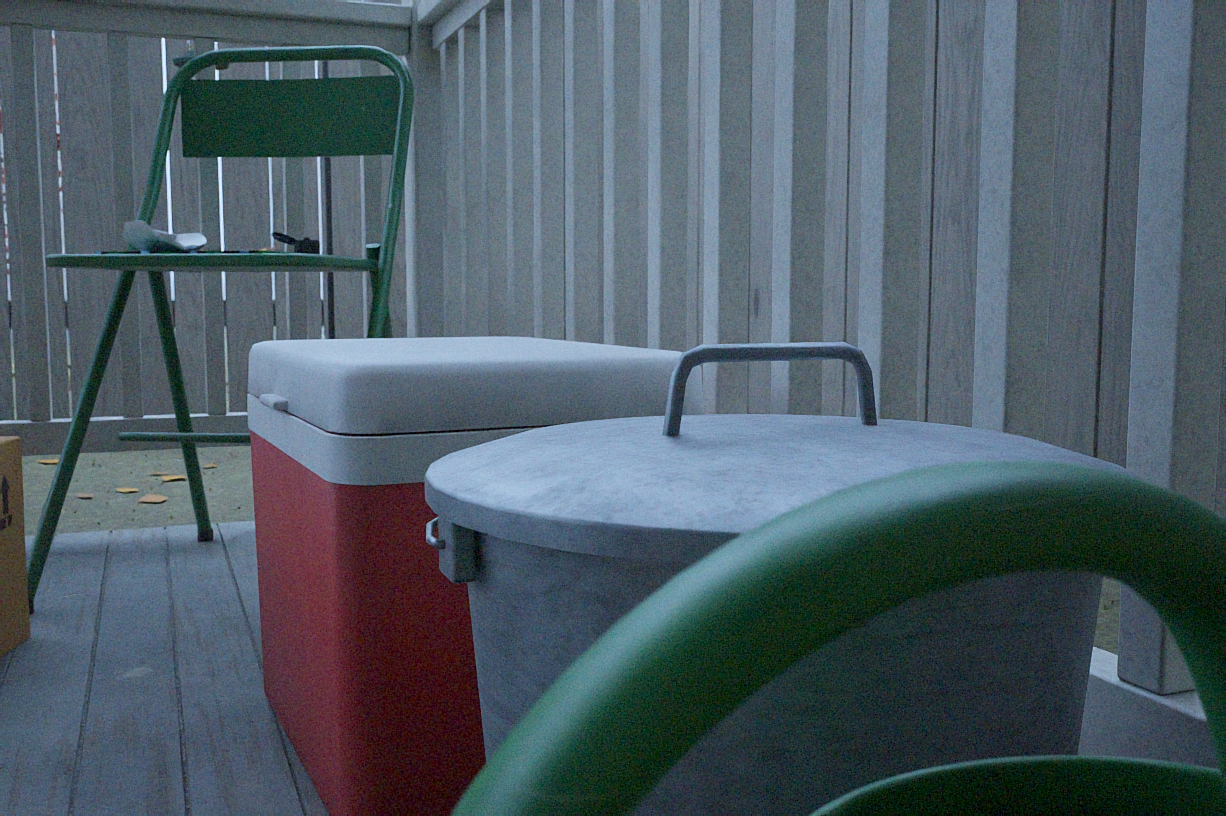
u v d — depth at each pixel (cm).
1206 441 60.1
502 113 175.2
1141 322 61.0
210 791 96.5
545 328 153.9
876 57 81.9
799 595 16.9
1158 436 60.2
